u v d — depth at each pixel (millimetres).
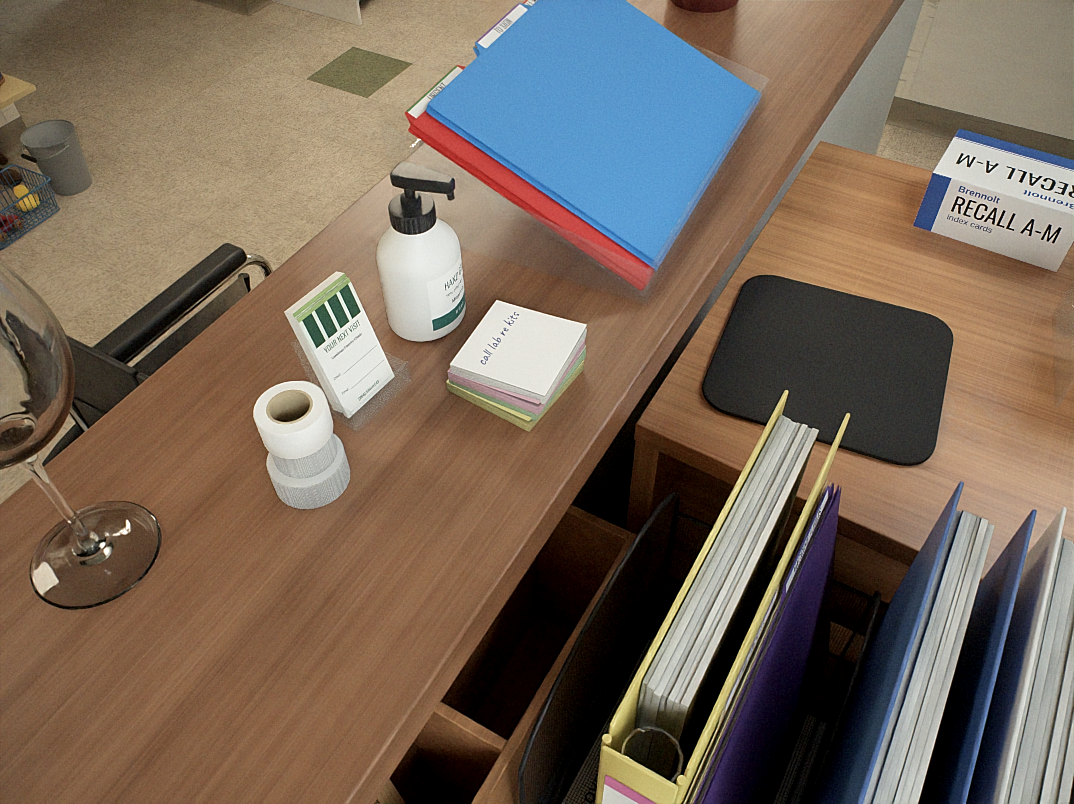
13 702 508
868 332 768
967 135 867
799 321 779
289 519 589
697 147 825
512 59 791
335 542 577
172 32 3783
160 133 3251
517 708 863
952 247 850
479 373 627
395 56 3610
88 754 488
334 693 509
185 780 478
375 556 569
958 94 3033
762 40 1022
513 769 637
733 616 503
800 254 847
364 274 756
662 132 817
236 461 623
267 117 3313
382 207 819
